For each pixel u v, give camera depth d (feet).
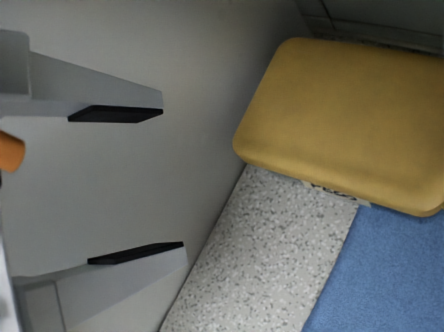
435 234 0.985
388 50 1.051
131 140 1.035
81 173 0.947
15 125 0.789
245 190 1.362
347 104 1.058
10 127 0.781
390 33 1.297
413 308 0.947
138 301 1.210
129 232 1.112
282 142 1.104
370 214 1.086
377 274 1.025
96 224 1.019
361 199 1.038
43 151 0.856
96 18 0.862
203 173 1.278
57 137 0.874
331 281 1.073
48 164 0.873
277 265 1.203
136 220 1.120
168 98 1.089
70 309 0.363
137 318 1.226
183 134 1.168
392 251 1.027
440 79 0.957
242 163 1.414
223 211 1.369
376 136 0.983
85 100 0.421
